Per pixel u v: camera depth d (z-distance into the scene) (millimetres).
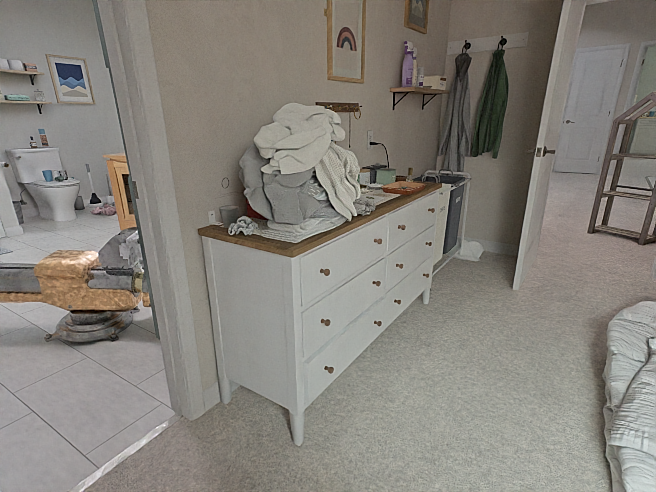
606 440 1426
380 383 1761
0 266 2074
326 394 1696
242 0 1421
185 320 1437
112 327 2157
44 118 4657
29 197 4668
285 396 1410
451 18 3087
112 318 2187
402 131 2749
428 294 2449
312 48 1785
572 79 7064
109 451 1438
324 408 1617
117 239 2022
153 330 2215
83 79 4906
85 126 5019
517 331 2169
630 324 1915
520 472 1338
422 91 2498
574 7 2239
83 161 5067
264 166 1195
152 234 1336
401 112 2680
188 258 1416
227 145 1474
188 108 1311
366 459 1383
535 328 2199
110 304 2131
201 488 1289
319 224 1361
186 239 1395
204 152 1394
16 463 1405
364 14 2053
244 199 1595
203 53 1324
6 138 4408
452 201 2822
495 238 3356
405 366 1876
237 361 1519
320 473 1333
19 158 4351
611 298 2544
